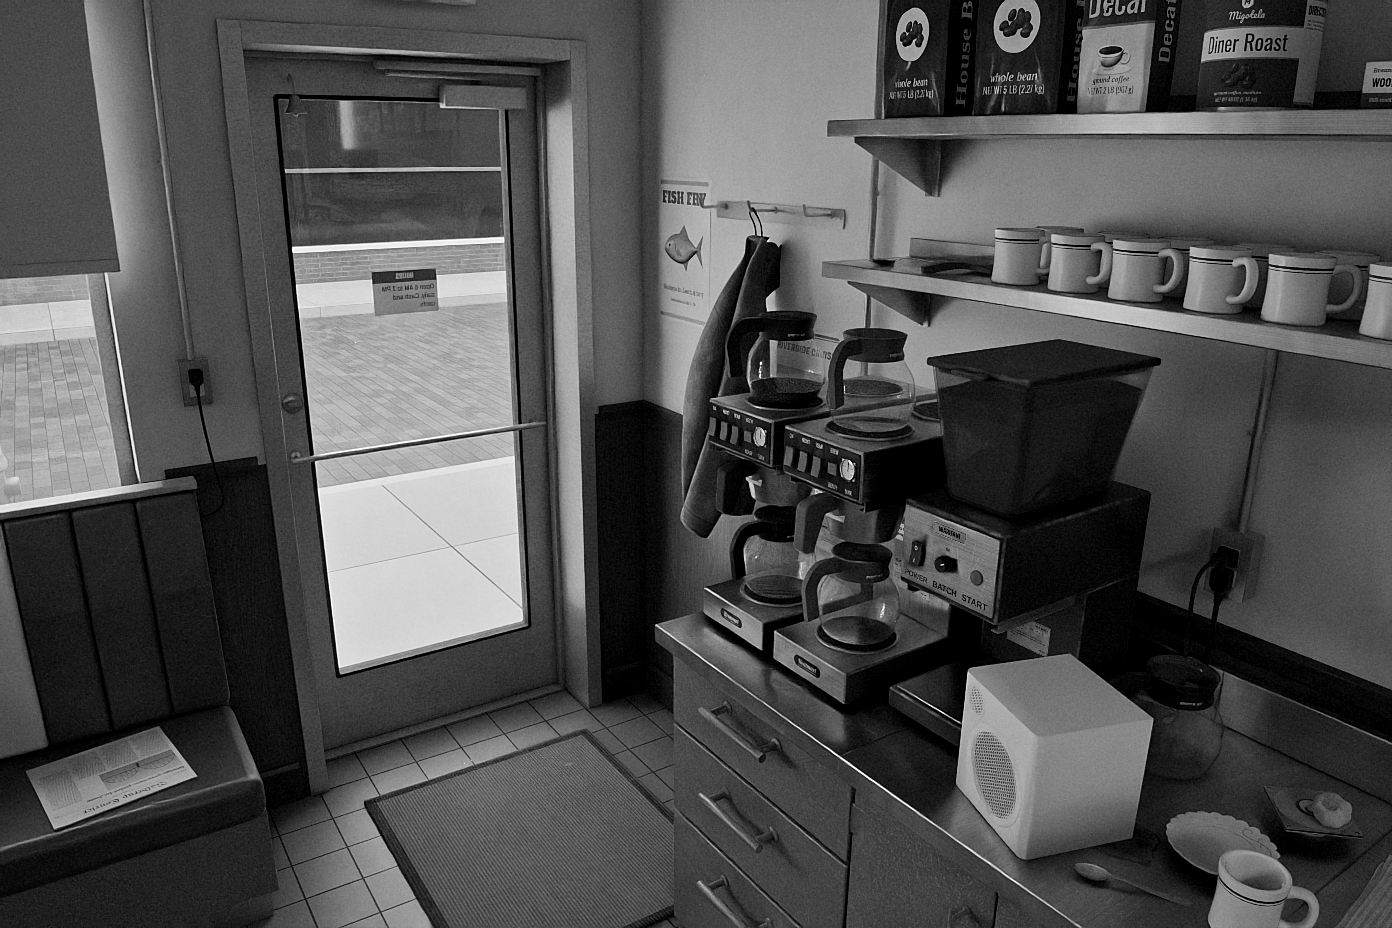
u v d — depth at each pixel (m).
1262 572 1.655
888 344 1.671
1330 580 1.561
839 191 2.366
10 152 2.130
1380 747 1.496
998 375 1.474
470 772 3.097
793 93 2.443
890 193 2.229
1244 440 1.646
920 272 1.889
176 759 2.353
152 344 2.445
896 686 1.750
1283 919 1.266
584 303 3.075
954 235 2.096
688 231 2.922
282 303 2.783
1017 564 1.520
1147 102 1.521
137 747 2.397
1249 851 1.259
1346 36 1.412
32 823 2.113
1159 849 1.403
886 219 2.253
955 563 1.574
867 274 1.961
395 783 3.049
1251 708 1.666
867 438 1.693
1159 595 1.826
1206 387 1.687
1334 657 1.574
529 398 3.291
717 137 2.732
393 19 2.566
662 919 2.502
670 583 3.350
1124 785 1.390
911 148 2.059
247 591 2.731
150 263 2.397
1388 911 1.251
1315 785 1.545
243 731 2.822
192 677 2.531
